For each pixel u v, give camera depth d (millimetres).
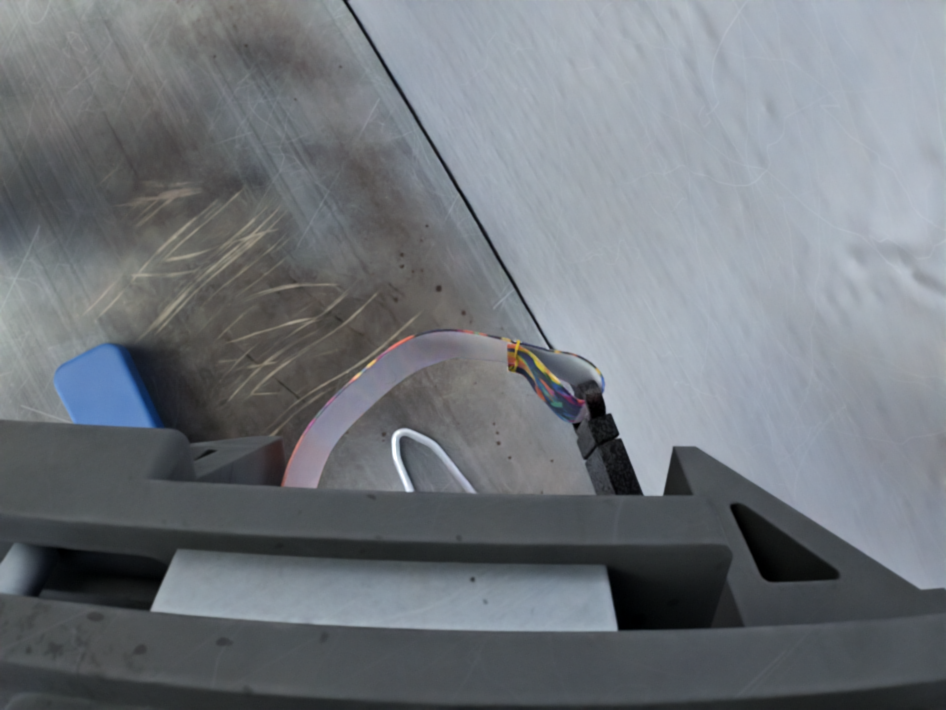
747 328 189
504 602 63
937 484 146
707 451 260
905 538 168
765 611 90
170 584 63
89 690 52
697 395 242
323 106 352
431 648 56
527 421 368
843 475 182
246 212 346
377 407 355
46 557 69
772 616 90
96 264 333
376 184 357
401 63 336
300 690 52
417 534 67
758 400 205
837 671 53
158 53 339
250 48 347
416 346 128
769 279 168
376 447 355
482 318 365
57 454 75
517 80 233
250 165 346
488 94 262
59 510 67
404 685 53
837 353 158
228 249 344
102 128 334
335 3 354
